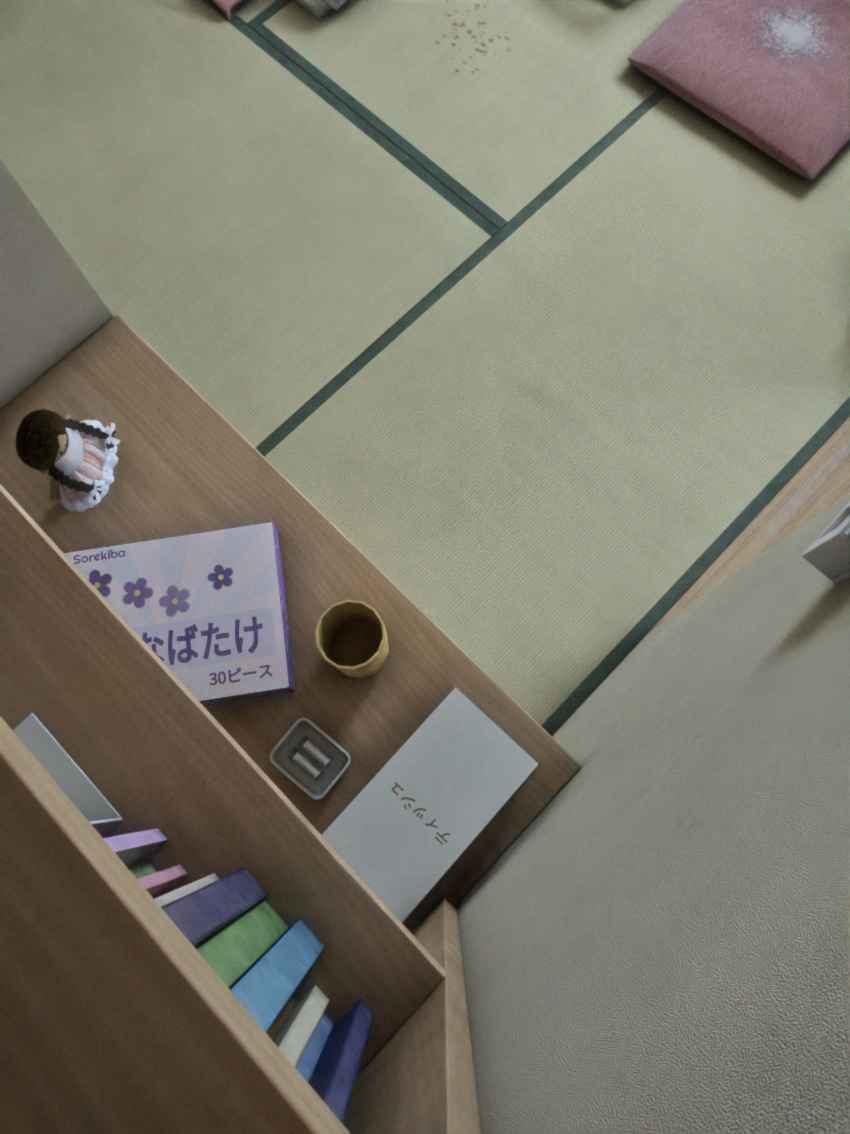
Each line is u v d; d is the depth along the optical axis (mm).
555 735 1609
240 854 530
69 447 918
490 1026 421
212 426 1037
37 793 234
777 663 530
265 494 1010
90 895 225
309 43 2178
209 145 2094
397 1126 344
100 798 540
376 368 1908
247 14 2210
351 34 2183
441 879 883
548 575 1762
